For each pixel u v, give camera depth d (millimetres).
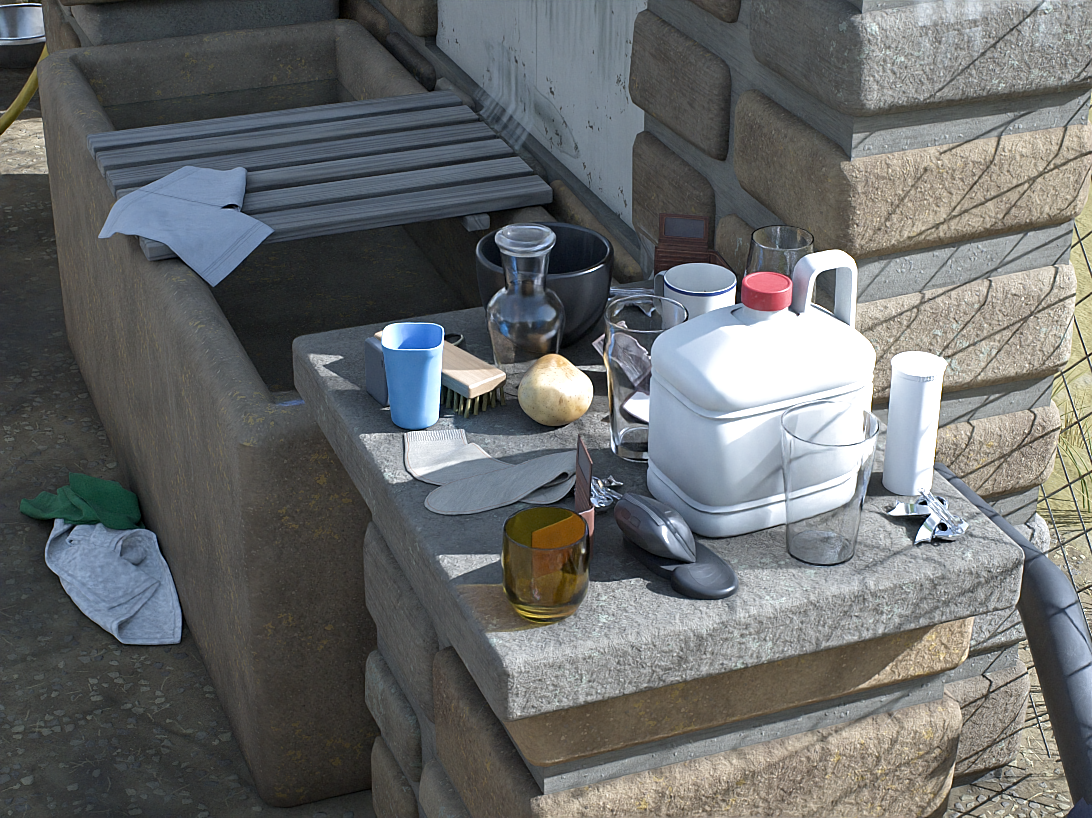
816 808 2136
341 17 4083
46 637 3092
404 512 2075
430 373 2176
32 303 4097
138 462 3313
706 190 2637
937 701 2157
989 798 2773
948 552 2006
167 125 3302
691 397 1971
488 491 2096
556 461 2143
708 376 1957
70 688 2980
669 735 2027
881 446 2188
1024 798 2773
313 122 3332
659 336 2035
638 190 2808
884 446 2188
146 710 2935
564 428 2220
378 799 2627
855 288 2031
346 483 2557
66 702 2951
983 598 2019
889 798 2169
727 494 2001
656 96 2698
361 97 3728
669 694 1999
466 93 3497
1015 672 2723
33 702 2951
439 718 2240
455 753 2205
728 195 2597
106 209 3178
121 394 3366
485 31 3415
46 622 3126
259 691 2667
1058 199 2399
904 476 2090
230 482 2578
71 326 3842
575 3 3024
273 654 2632
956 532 2012
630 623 1898
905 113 2286
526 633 1884
